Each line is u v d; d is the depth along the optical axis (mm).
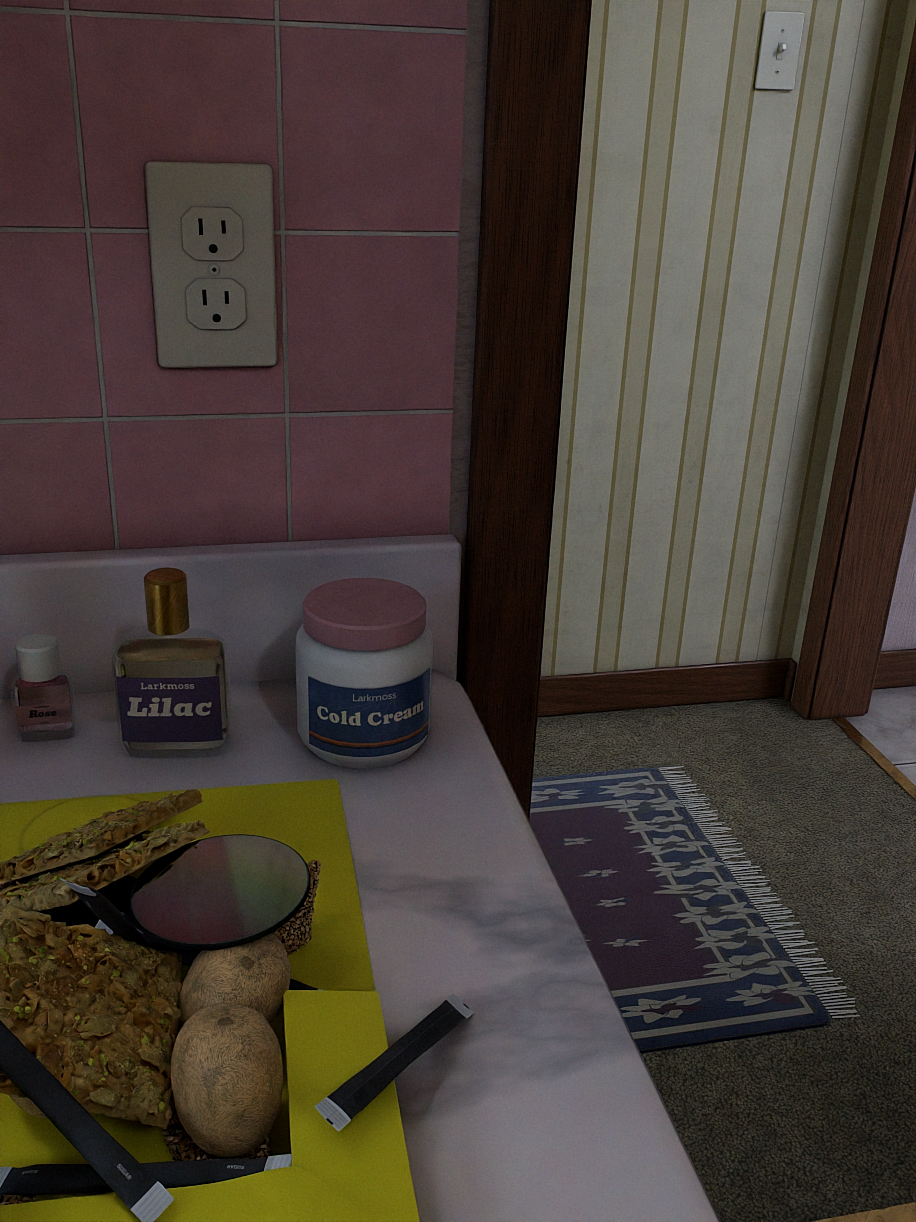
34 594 706
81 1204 383
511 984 516
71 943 454
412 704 661
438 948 535
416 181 677
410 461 747
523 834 619
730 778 2154
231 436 715
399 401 729
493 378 730
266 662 759
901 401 2100
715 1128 1431
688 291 2041
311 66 639
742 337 2099
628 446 2140
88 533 721
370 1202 389
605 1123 449
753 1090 1487
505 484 762
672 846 1945
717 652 2376
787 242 2043
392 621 640
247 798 639
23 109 618
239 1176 395
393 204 679
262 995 452
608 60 1852
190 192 647
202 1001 448
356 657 639
